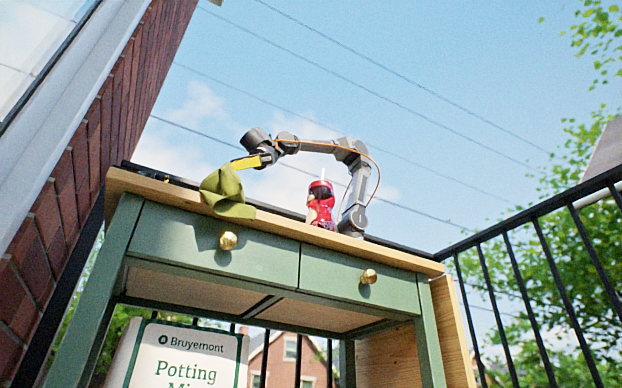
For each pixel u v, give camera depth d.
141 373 0.572
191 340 0.643
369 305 0.728
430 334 0.745
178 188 0.606
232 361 0.659
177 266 0.594
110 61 0.757
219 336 0.672
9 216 0.520
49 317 0.793
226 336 0.679
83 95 0.677
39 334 0.770
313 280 0.681
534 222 1.163
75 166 0.713
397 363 0.883
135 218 0.576
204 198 0.620
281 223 0.671
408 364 0.849
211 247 0.617
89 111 0.709
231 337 0.684
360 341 1.046
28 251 0.606
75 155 0.690
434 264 0.818
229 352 0.667
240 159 0.826
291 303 0.790
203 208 0.627
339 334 1.020
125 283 0.782
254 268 0.635
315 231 0.701
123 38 0.801
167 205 0.624
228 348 0.670
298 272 0.684
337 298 0.699
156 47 1.222
